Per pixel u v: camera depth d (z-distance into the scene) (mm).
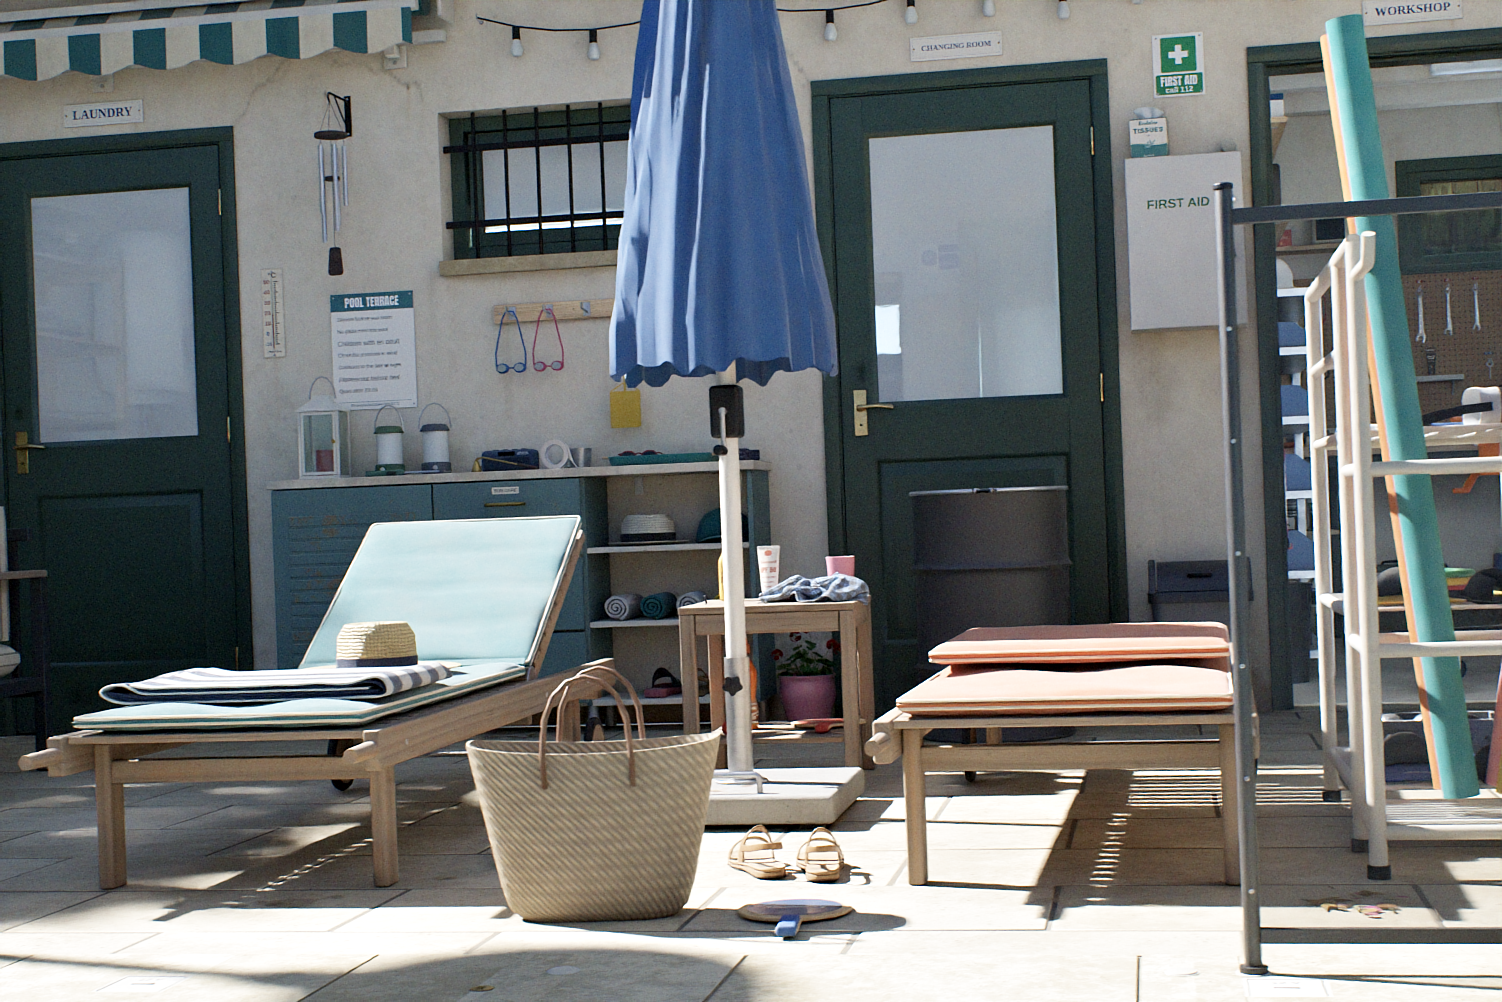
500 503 6852
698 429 7098
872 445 6990
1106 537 6850
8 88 7561
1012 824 4557
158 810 5347
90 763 4143
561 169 7348
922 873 3842
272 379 7380
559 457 7188
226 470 7415
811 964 3206
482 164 7400
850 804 4814
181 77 7438
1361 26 3809
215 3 7242
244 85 7394
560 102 7182
